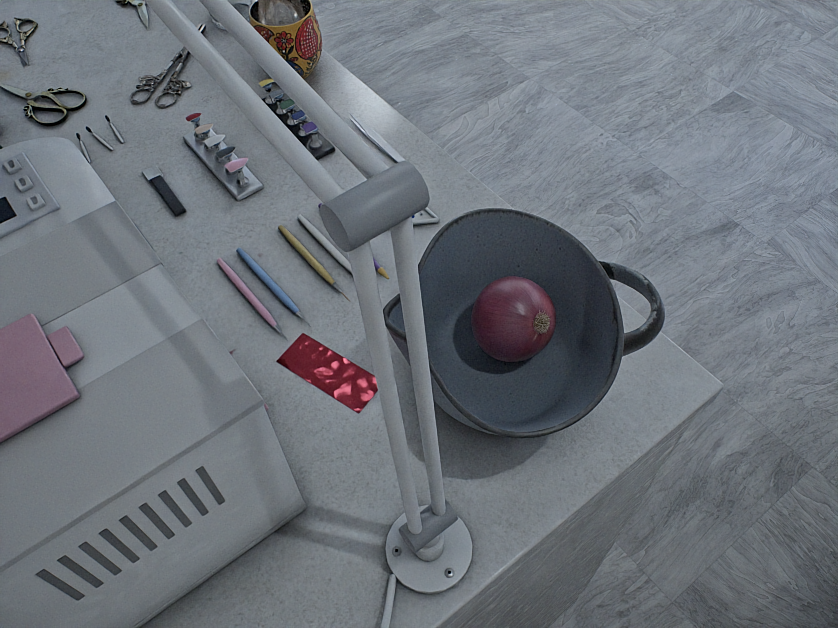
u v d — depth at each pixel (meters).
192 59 0.969
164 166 0.847
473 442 0.631
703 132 1.985
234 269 0.752
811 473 1.402
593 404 0.539
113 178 0.837
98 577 0.461
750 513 1.359
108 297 0.494
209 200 0.812
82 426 0.436
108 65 0.965
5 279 0.505
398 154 0.843
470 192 0.810
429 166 0.836
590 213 1.818
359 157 0.297
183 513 0.475
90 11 1.043
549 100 2.081
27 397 0.440
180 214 0.800
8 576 0.400
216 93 0.925
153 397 0.446
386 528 0.588
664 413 0.643
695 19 2.298
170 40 0.996
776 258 1.718
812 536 1.331
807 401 1.494
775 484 1.391
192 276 0.748
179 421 0.436
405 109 2.073
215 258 0.762
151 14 1.034
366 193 0.279
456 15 2.344
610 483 0.613
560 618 1.258
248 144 0.866
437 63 2.197
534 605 0.856
